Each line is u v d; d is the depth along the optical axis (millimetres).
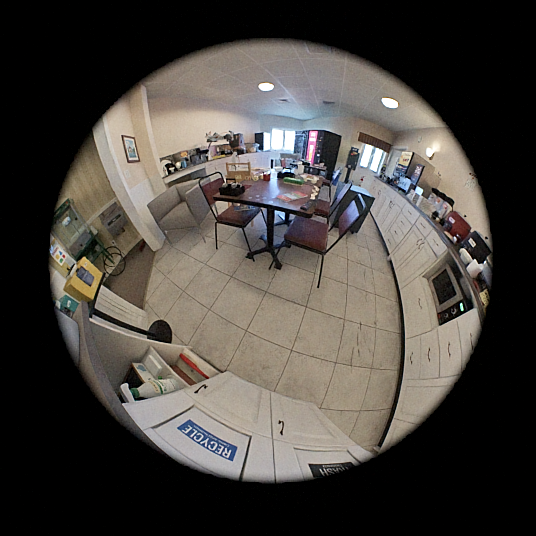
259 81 818
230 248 1483
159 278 1154
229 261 1352
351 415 376
